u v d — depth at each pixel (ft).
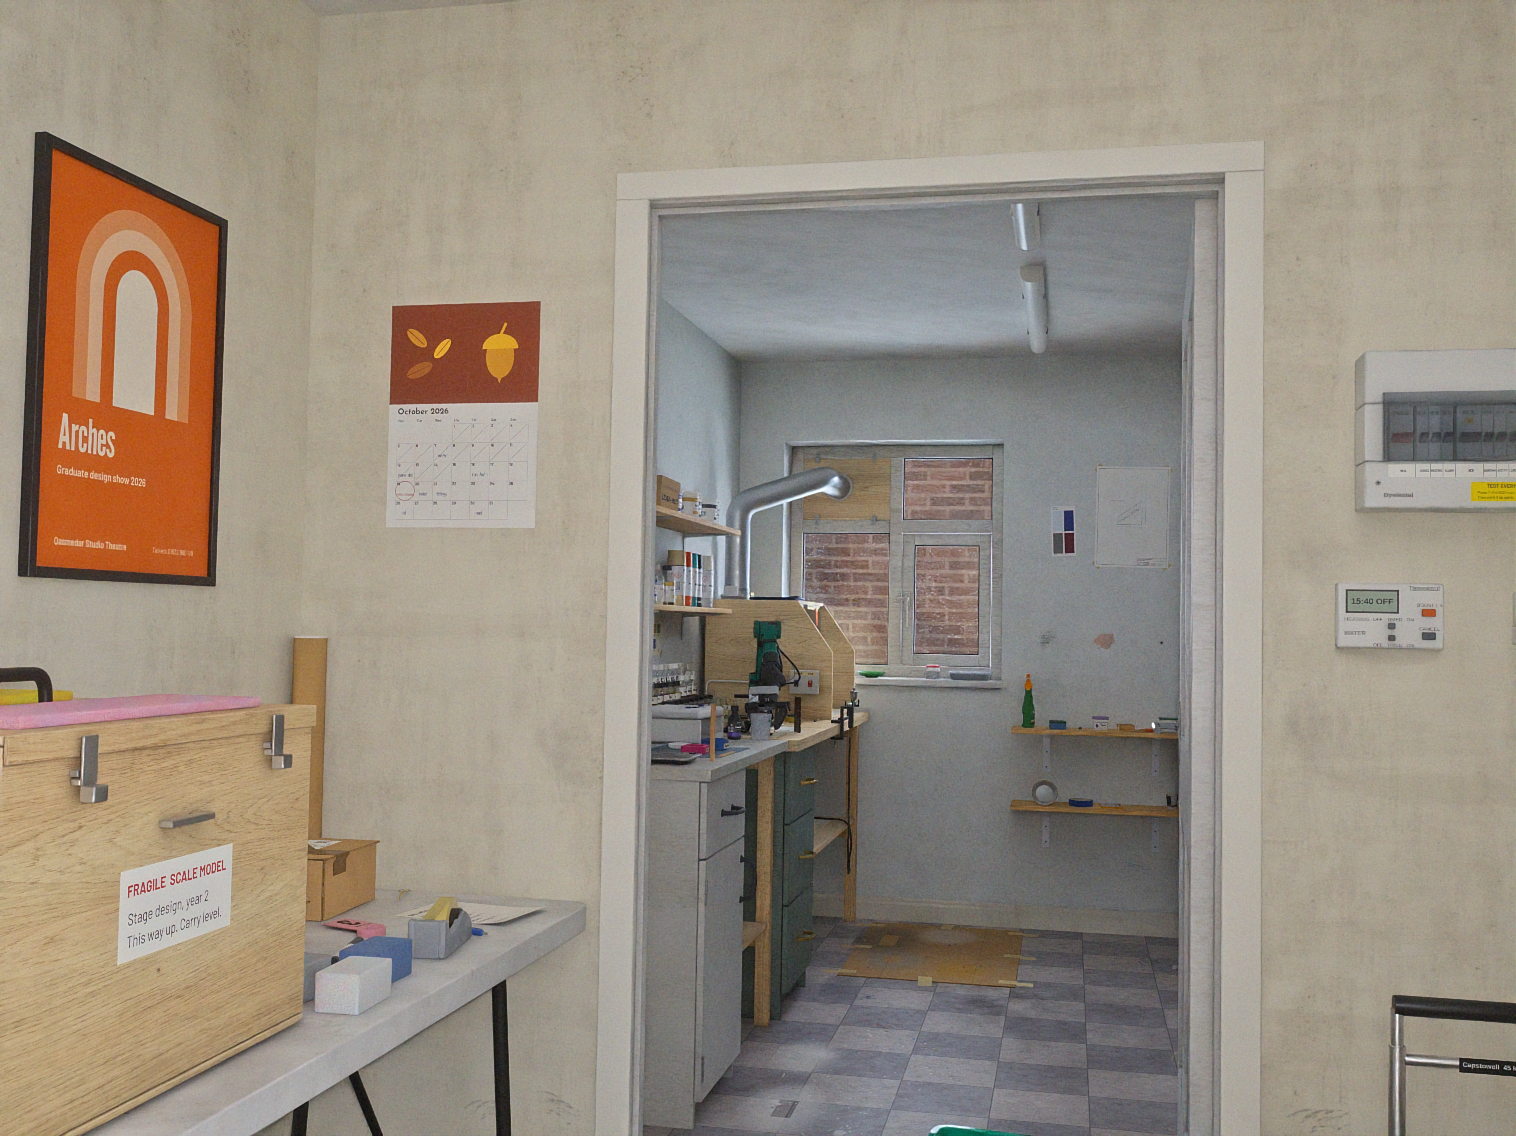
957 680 20.103
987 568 20.755
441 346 8.910
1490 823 7.541
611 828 8.505
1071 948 18.603
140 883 4.754
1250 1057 7.697
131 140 7.376
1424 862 7.600
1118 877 19.604
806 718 18.389
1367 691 7.697
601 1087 8.447
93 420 7.047
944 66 8.332
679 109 8.662
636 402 8.589
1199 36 8.035
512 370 8.804
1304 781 7.744
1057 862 19.784
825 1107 12.263
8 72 6.520
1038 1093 12.740
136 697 5.465
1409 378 7.458
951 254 14.742
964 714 20.141
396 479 8.936
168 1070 4.919
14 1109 4.181
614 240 8.713
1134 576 19.737
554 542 8.708
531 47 8.884
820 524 21.262
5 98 6.503
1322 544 7.778
